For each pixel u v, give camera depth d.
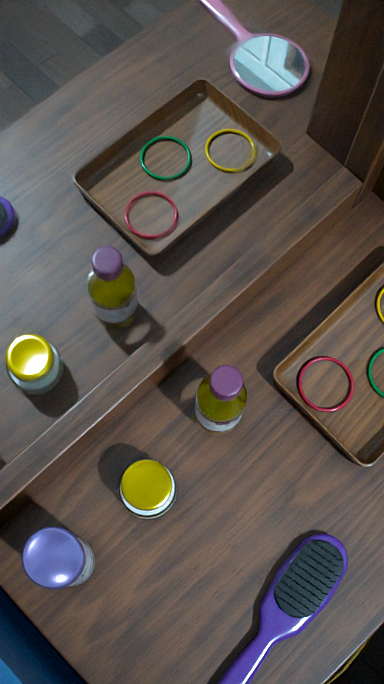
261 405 0.867
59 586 0.676
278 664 0.769
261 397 0.870
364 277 0.920
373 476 0.838
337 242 0.936
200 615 0.788
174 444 0.852
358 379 0.874
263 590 0.797
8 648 0.695
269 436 0.855
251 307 0.907
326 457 0.846
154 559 0.809
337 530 0.818
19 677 0.643
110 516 0.824
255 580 0.801
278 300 0.910
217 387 0.719
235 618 0.787
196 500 0.830
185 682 0.763
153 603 0.792
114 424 0.859
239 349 0.889
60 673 0.796
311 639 0.778
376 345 0.888
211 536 0.817
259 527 0.820
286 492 0.833
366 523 0.821
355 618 0.785
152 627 0.784
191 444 0.852
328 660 0.770
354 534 0.817
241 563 0.807
